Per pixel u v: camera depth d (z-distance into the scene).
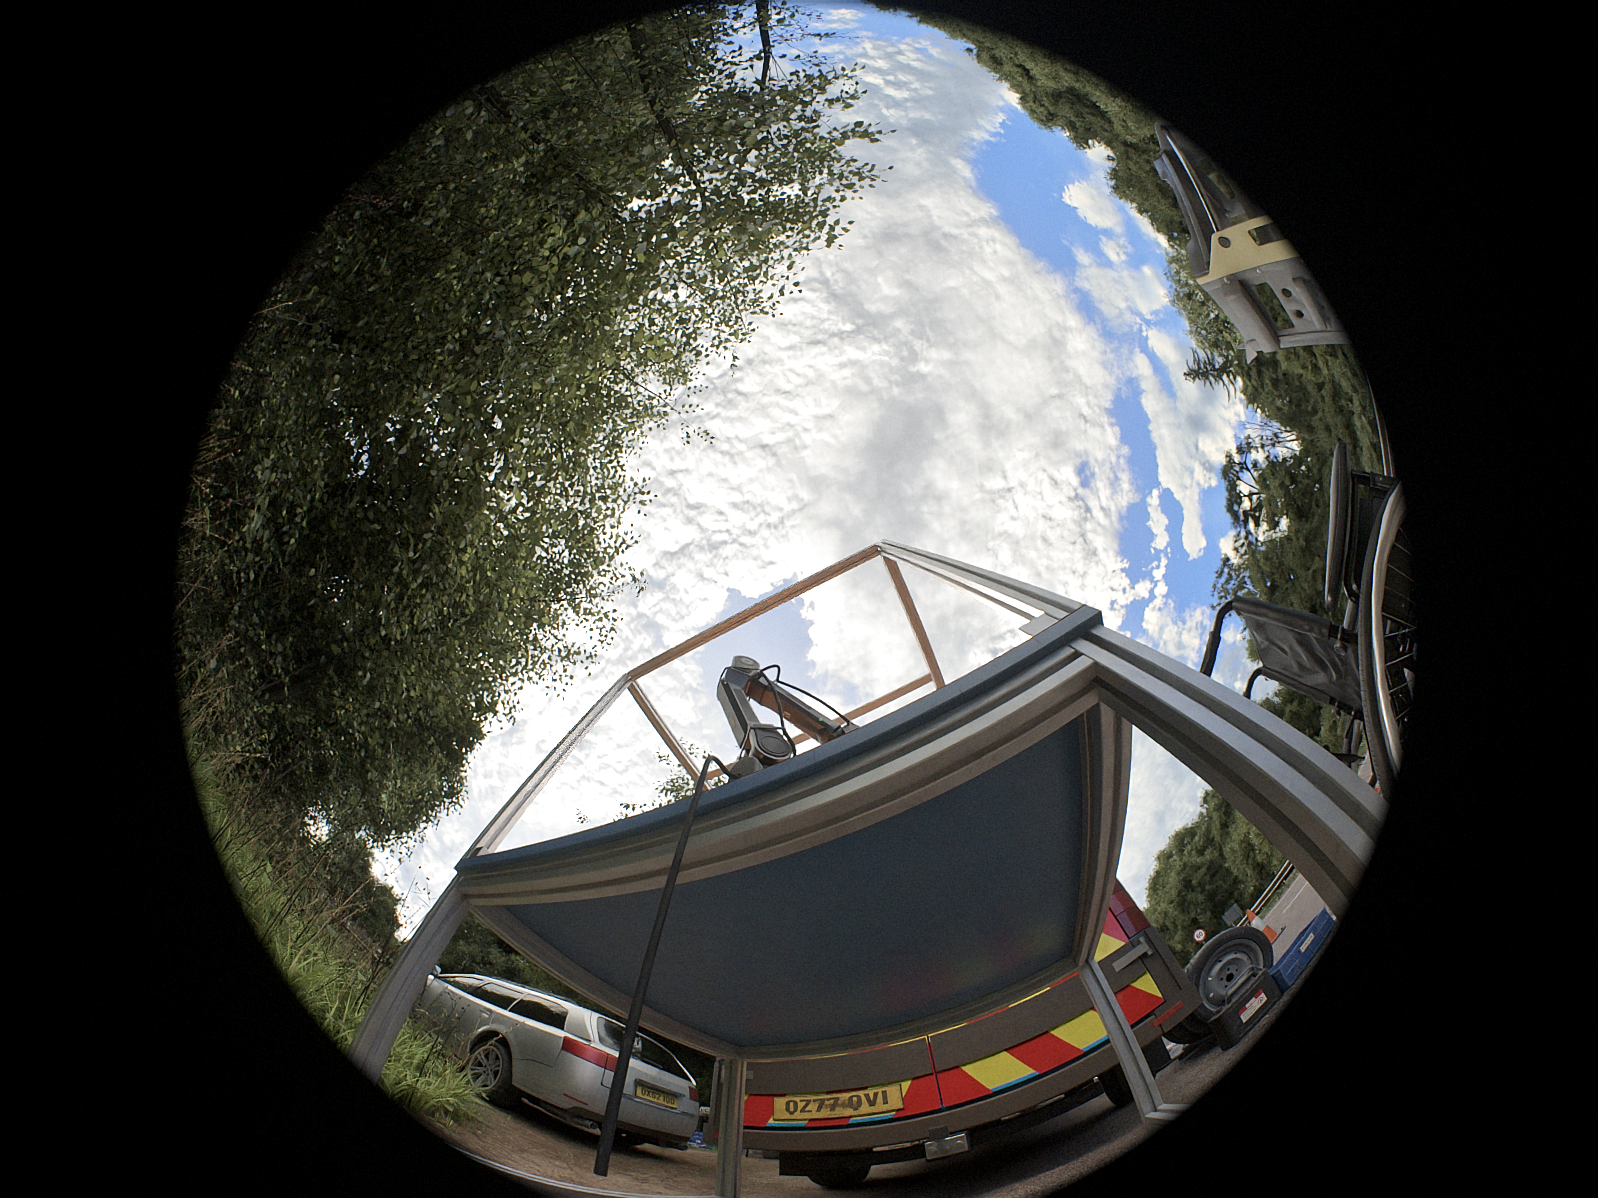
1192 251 0.252
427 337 1.115
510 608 2.948
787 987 0.524
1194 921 12.845
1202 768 0.157
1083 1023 0.561
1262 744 0.111
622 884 0.357
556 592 4.957
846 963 0.492
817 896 0.425
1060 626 0.342
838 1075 0.777
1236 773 0.127
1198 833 20.525
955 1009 0.612
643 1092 1.213
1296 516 7.640
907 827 0.390
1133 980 0.581
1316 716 8.791
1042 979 0.568
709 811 0.379
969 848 0.407
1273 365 6.212
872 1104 0.608
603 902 0.442
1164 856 26.703
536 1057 1.060
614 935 0.474
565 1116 0.676
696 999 0.557
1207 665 0.465
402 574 1.843
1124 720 0.303
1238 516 15.771
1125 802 0.341
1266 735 0.108
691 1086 1.595
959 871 0.420
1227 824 15.809
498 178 0.610
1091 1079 0.340
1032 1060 0.537
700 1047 0.608
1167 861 25.276
